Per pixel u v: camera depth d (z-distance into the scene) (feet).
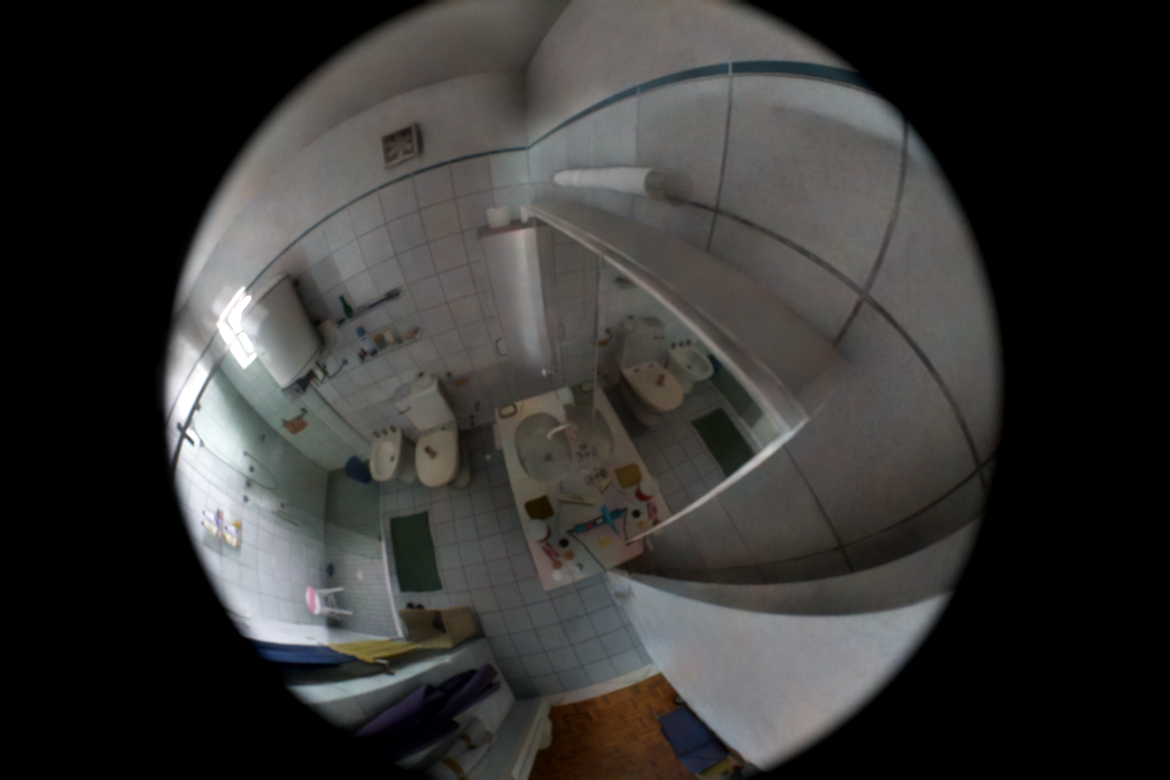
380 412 5.179
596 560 2.699
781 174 0.376
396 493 5.553
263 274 1.225
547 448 4.418
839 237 0.319
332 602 2.498
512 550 4.939
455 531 5.109
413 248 3.085
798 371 0.388
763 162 0.402
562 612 3.978
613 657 3.169
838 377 0.381
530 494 3.338
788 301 0.591
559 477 4.036
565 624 3.774
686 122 0.536
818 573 0.514
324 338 3.086
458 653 2.200
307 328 2.247
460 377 5.646
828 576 0.455
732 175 0.544
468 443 6.852
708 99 0.368
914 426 0.208
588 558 2.747
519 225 3.098
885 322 0.273
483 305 4.569
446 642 2.536
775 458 0.803
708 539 1.418
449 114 1.572
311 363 2.424
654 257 0.742
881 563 0.221
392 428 5.419
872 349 0.337
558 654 3.227
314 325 2.506
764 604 0.351
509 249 3.013
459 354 5.165
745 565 1.031
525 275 3.424
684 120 0.535
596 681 2.709
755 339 0.449
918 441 0.190
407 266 3.251
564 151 1.629
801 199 0.369
